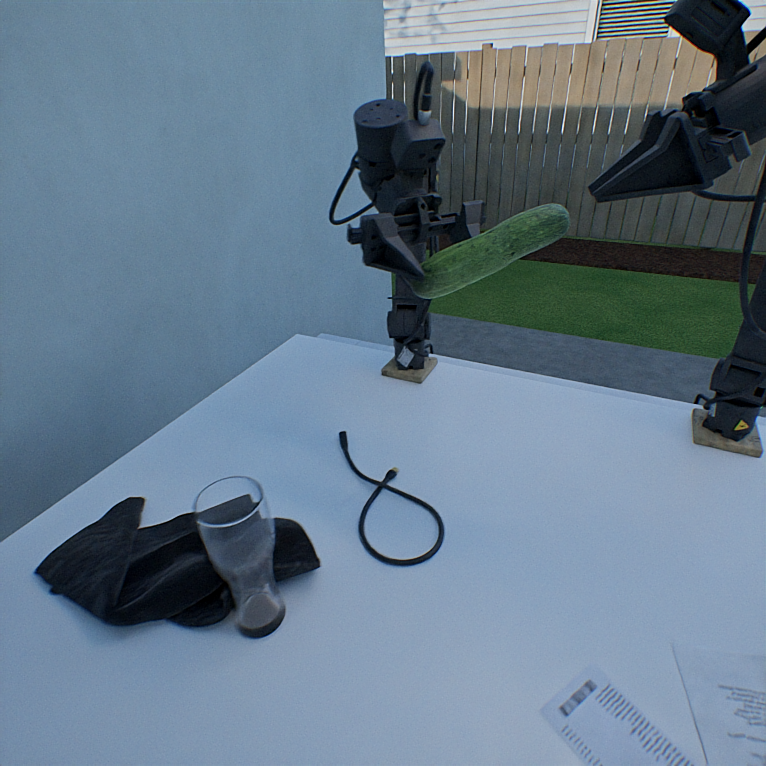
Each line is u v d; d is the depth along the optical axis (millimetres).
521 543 620
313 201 1703
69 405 1073
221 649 516
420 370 972
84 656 515
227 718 459
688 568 580
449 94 5219
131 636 532
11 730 457
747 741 427
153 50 1074
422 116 489
